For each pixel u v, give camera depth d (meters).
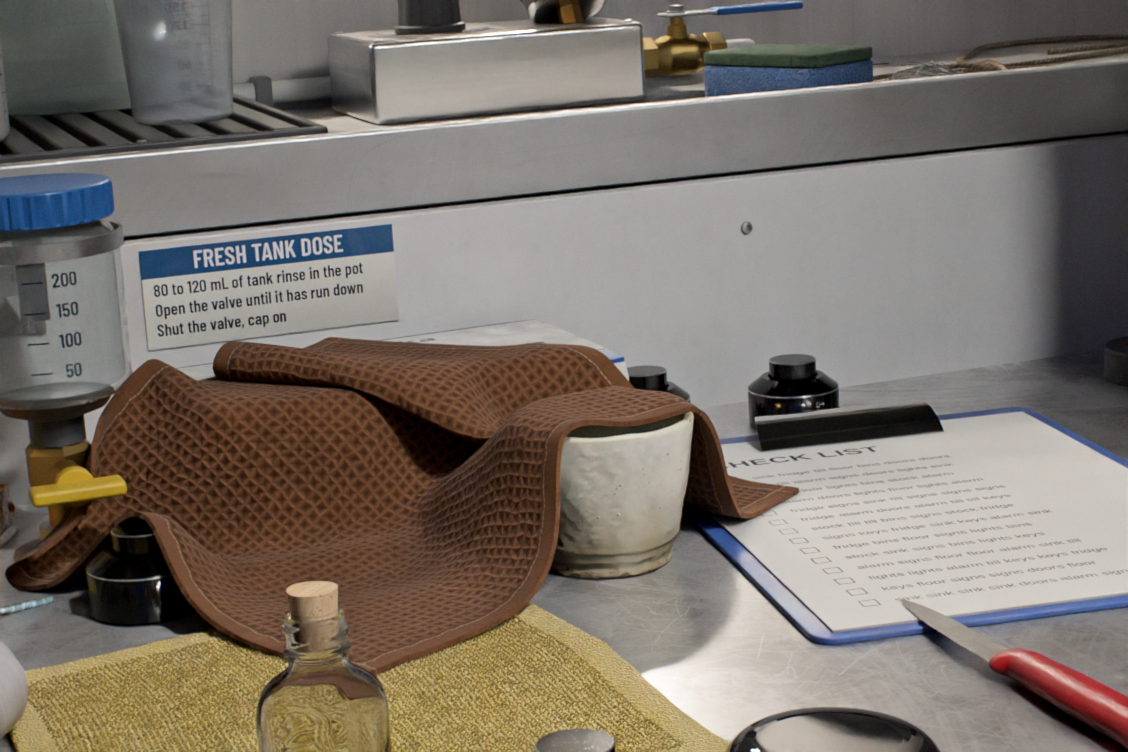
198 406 1.057
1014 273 1.355
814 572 0.975
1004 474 1.109
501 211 1.230
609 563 0.991
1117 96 1.376
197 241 1.173
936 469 1.124
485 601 0.946
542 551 0.951
